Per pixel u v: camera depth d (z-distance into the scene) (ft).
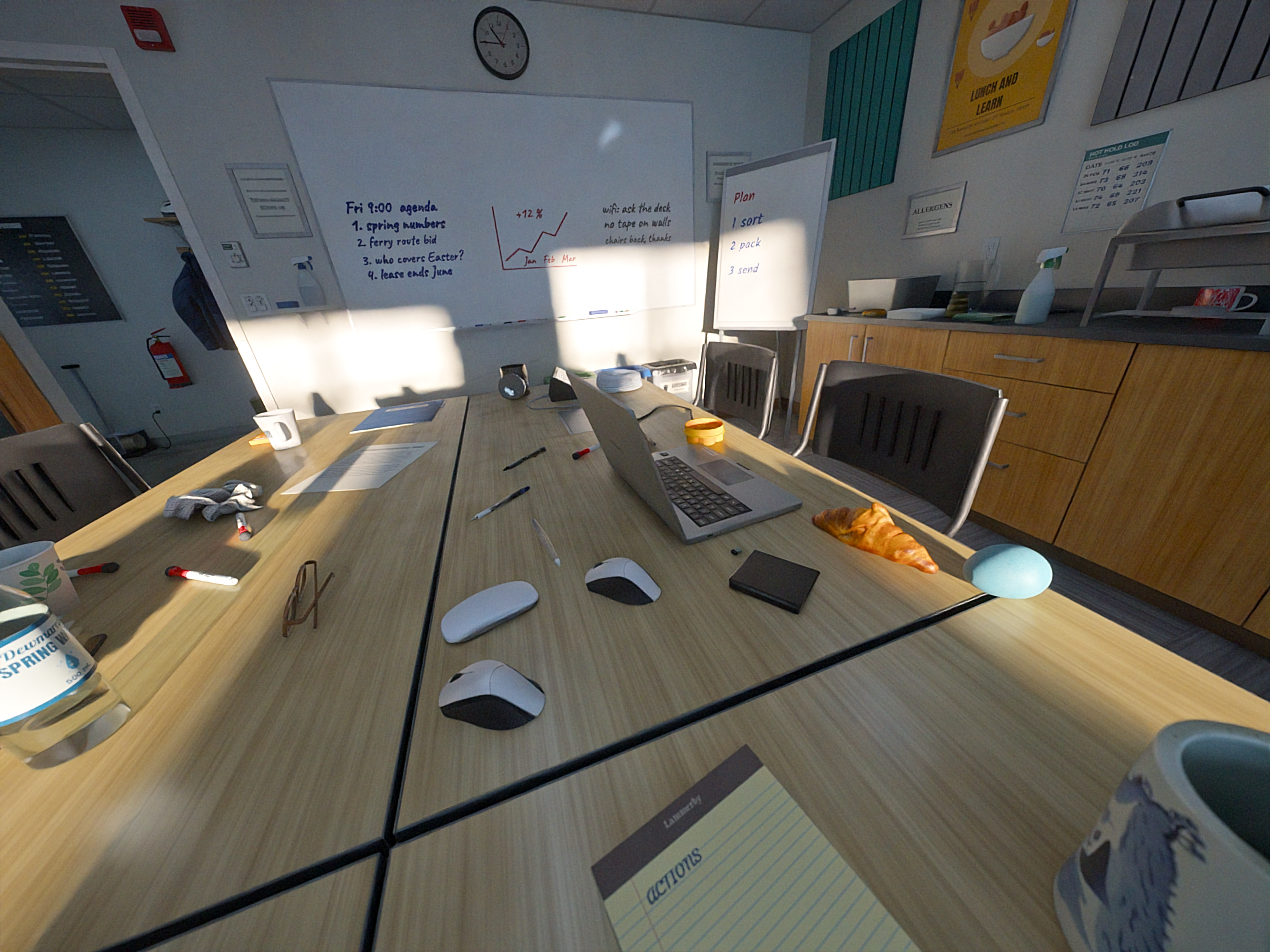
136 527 2.501
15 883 0.919
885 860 0.846
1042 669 1.210
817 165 7.321
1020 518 5.132
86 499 3.521
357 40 6.356
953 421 2.713
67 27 5.442
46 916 0.863
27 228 10.246
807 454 8.604
